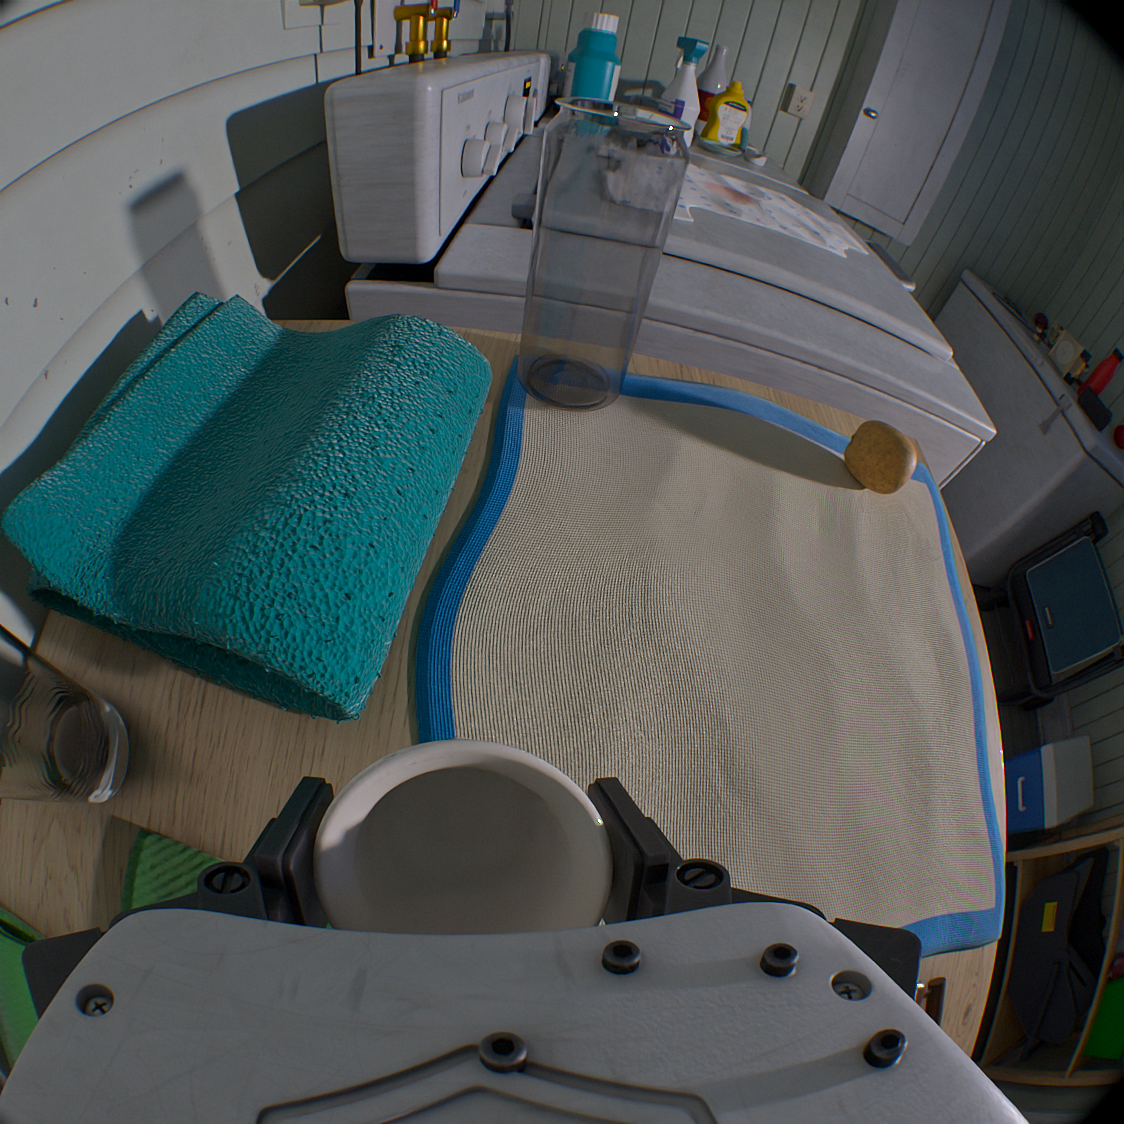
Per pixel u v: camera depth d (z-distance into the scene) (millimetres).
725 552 245
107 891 127
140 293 218
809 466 287
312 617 142
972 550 1234
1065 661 894
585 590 226
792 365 364
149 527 162
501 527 237
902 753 198
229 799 163
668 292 346
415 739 187
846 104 818
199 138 195
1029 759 885
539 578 227
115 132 124
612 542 240
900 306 398
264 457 178
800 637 226
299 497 156
